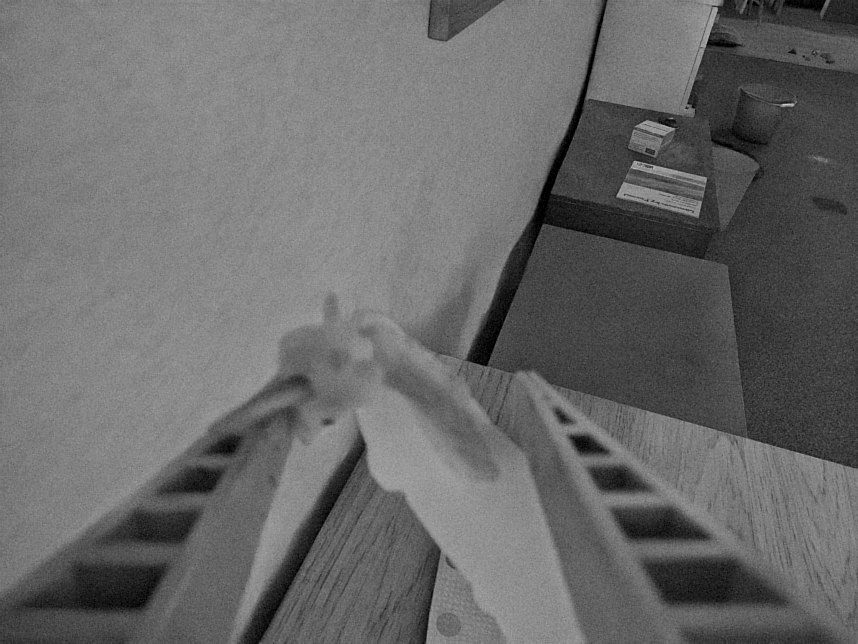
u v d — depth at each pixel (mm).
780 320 2156
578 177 1775
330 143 349
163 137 217
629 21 2226
